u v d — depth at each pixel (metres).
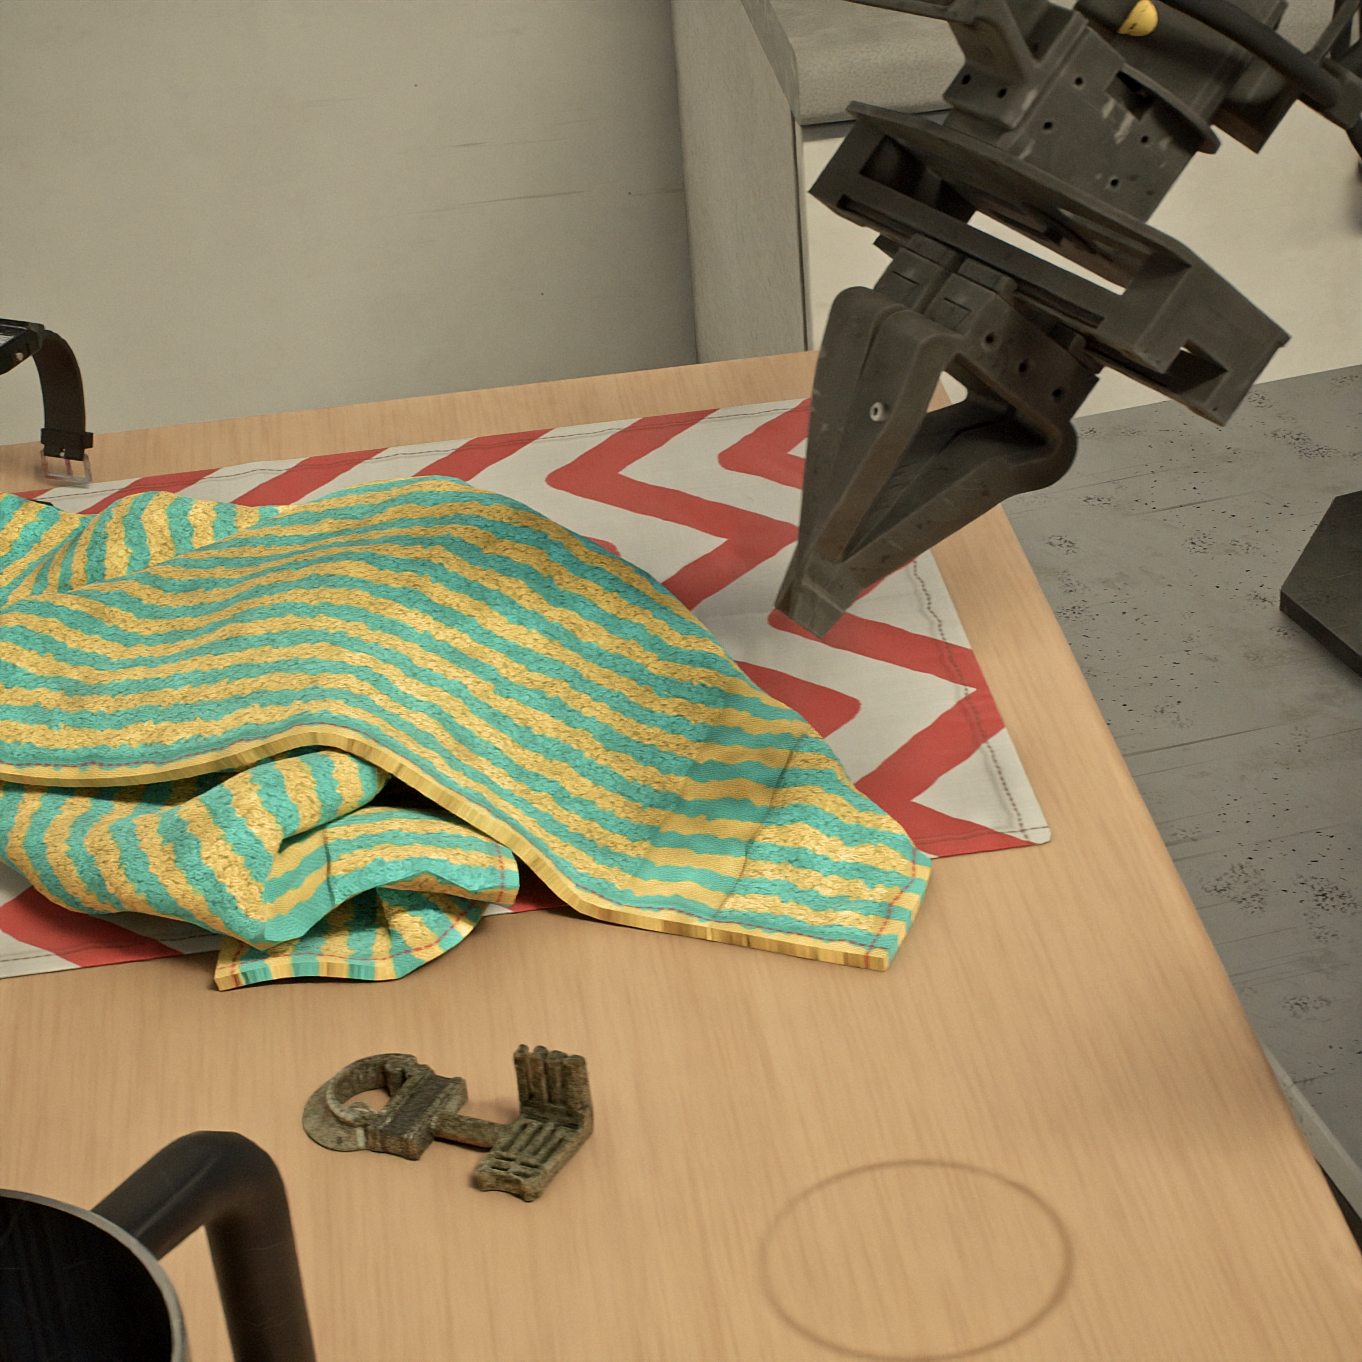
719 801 0.902
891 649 0.990
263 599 0.935
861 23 1.641
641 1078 0.813
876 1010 0.831
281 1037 0.839
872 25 1.637
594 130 2.239
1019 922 0.860
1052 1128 0.784
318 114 2.210
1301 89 0.771
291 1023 0.844
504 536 0.950
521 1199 0.775
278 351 2.287
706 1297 0.740
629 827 0.897
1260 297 1.719
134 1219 0.549
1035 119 0.755
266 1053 0.833
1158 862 0.883
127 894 0.857
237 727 0.886
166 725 0.900
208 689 0.905
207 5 2.165
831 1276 0.743
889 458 0.768
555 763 0.904
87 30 2.163
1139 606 1.326
